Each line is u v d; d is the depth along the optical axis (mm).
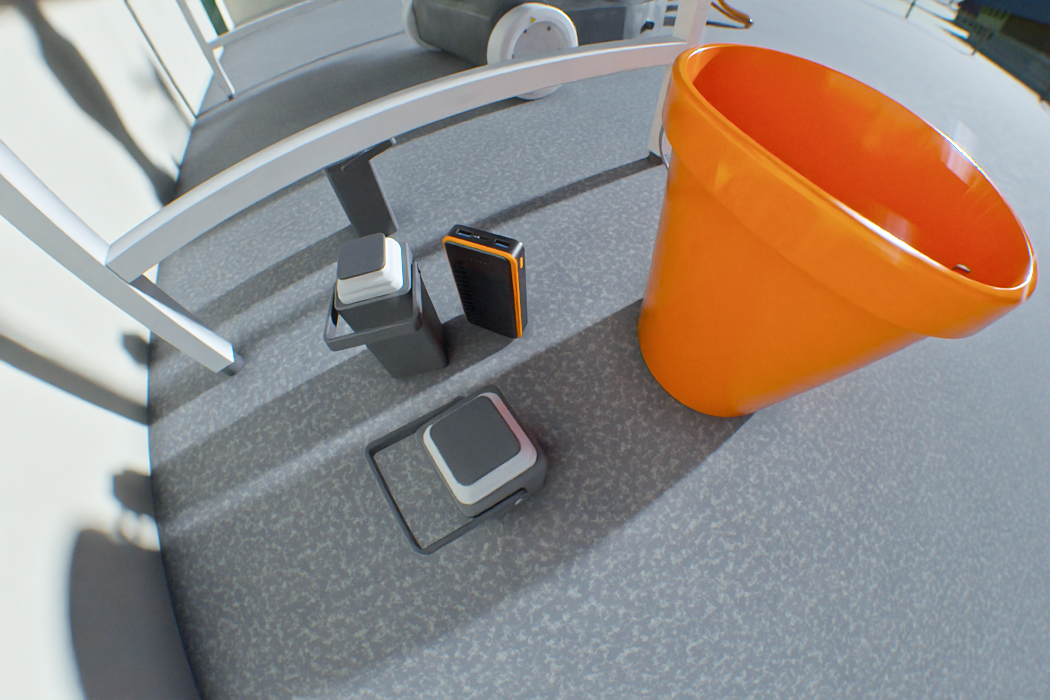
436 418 211
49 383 214
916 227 199
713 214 173
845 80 201
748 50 208
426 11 717
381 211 448
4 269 183
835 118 226
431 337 323
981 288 85
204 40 719
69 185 302
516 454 178
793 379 212
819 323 155
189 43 972
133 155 489
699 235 193
